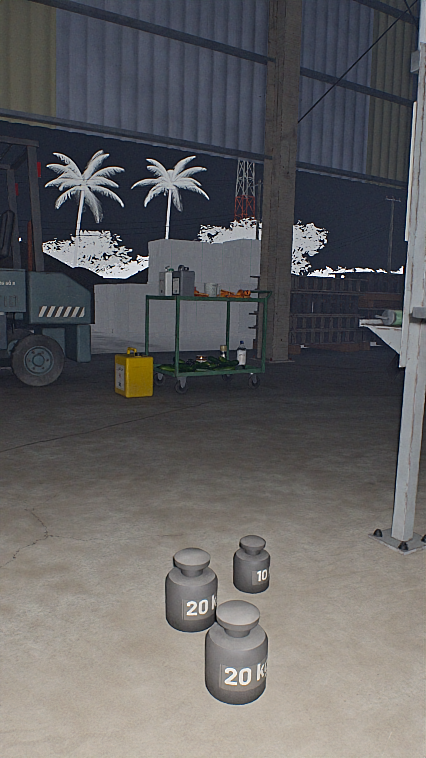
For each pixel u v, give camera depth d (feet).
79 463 8.638
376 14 25.523
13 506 6.801
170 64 21.014
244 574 4.907
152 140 20.841
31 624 4.357
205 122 21.995
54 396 14.281
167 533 6.154
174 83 21.112
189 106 21.557
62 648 4.069
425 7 5.349
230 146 22.707
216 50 21.722
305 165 24.240
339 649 4.143
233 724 3.370
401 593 4.973
